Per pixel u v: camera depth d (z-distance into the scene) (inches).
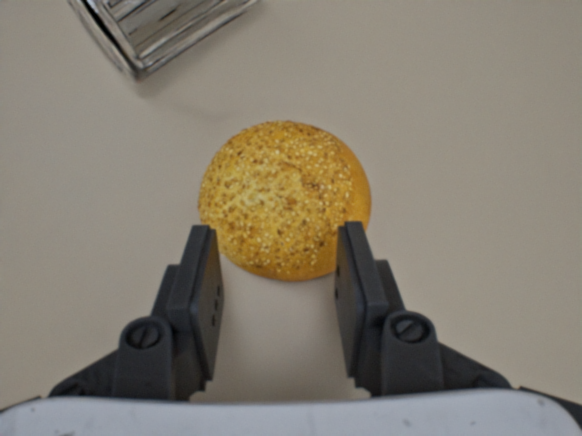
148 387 3.00
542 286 7.36
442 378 3.03
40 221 7.60
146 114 8.27
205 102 8.35
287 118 8.27
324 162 6.55
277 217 6.25
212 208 6.59
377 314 3.75
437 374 3.07
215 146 8.08
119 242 7.51
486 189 7.91
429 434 2.05
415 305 7.26
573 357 6.95
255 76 8.54
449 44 8.90
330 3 9.16
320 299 7.28
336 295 5.18
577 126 8.40
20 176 7.86
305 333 7.11
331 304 7.26
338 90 8.47
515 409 2.13
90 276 7.32
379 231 7.64
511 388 3.10
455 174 7.99
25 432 2.01
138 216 7.66
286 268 6.56
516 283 7.38
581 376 6.84
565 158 8.15
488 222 7.72
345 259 4.46
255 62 8.64
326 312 7.22
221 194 6.48
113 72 8.57
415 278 7.40
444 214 7.75
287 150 6.53
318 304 7.26
